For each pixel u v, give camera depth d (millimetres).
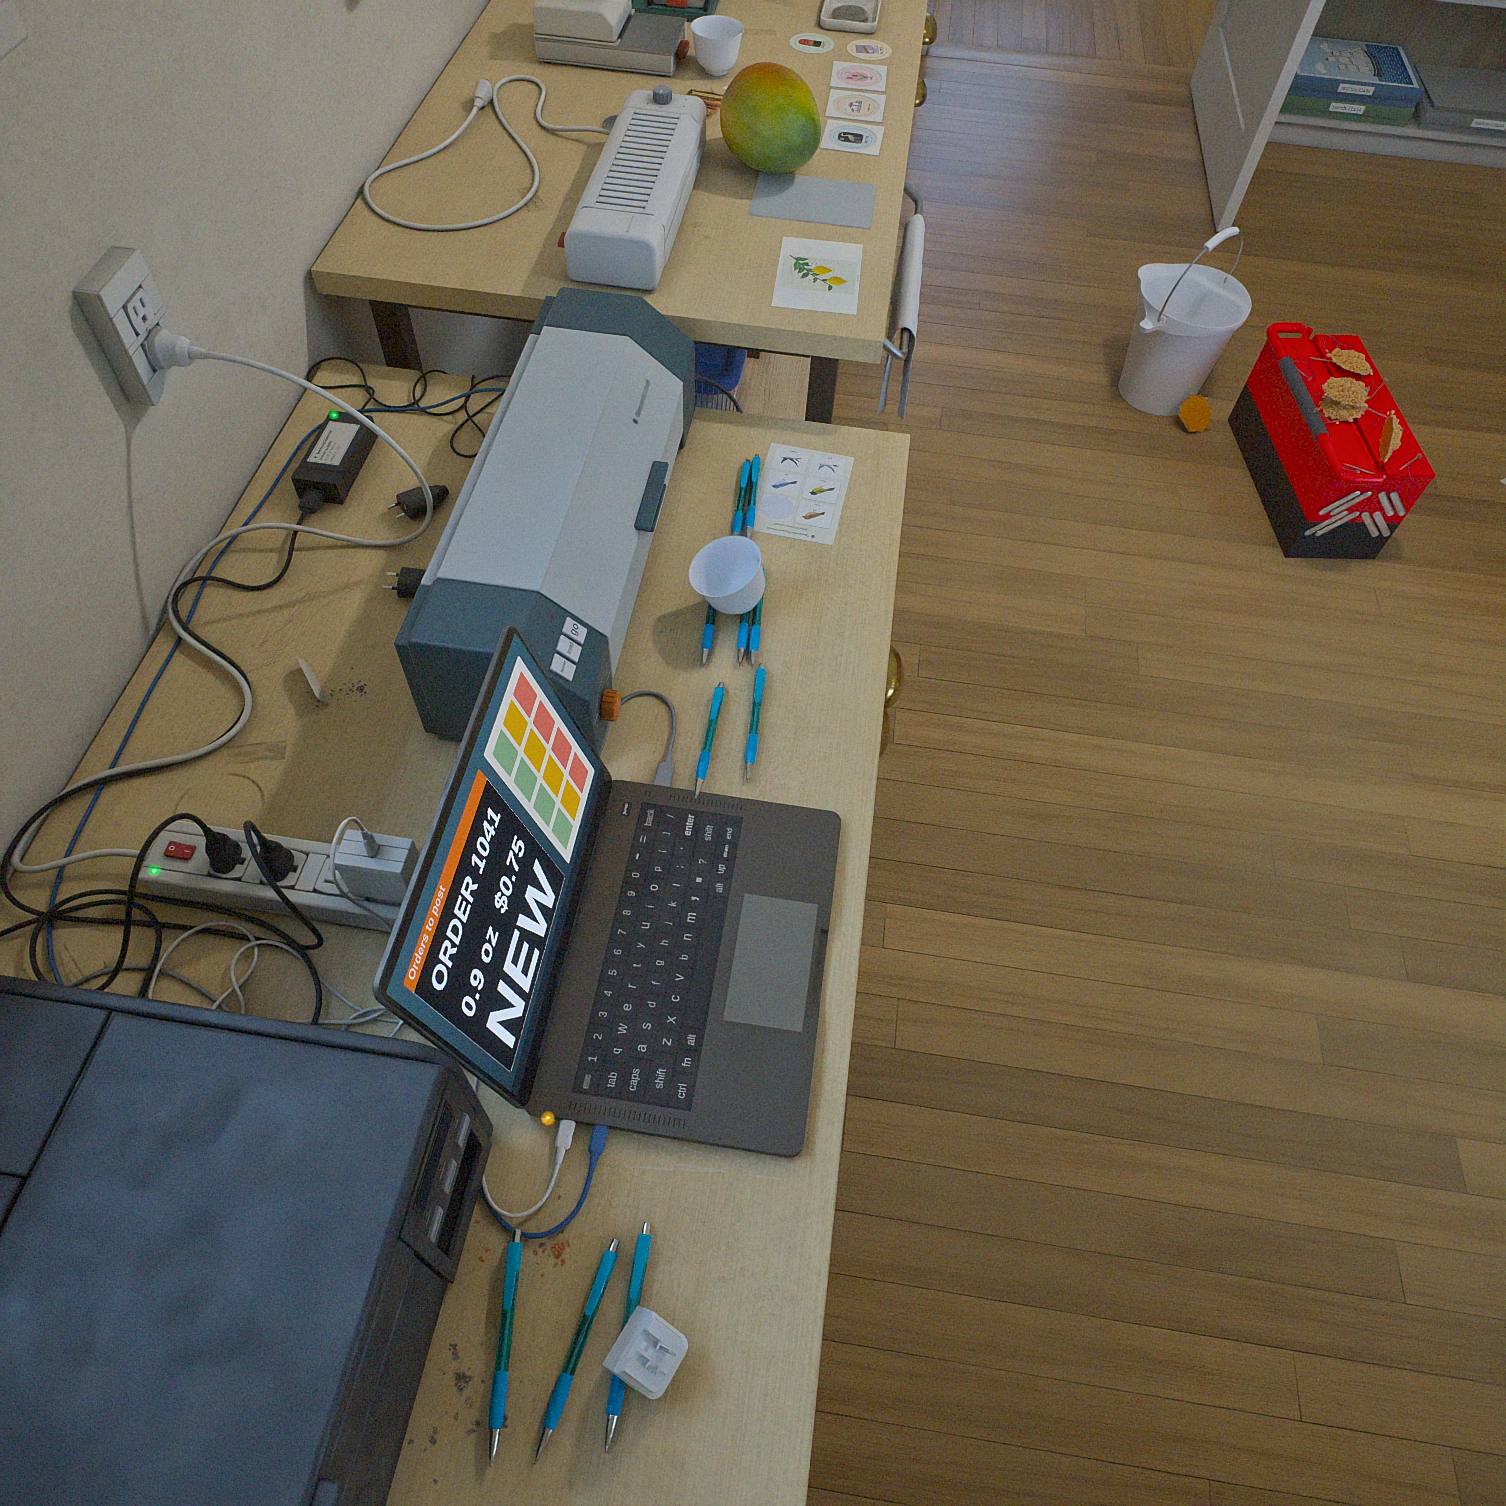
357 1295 600
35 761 968
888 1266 1516
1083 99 3498
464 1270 782
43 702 967
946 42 3686
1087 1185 1588
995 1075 1675
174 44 1013
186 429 1117
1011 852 1901
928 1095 1654
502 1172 821
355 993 896
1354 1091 1684
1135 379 2568
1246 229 3093
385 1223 622
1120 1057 1700
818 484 1267
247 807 991
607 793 998
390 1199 629
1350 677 2161
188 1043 675
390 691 1072
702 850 973
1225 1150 1625
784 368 2303
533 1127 841
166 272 1049
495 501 1015
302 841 935
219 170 1109
